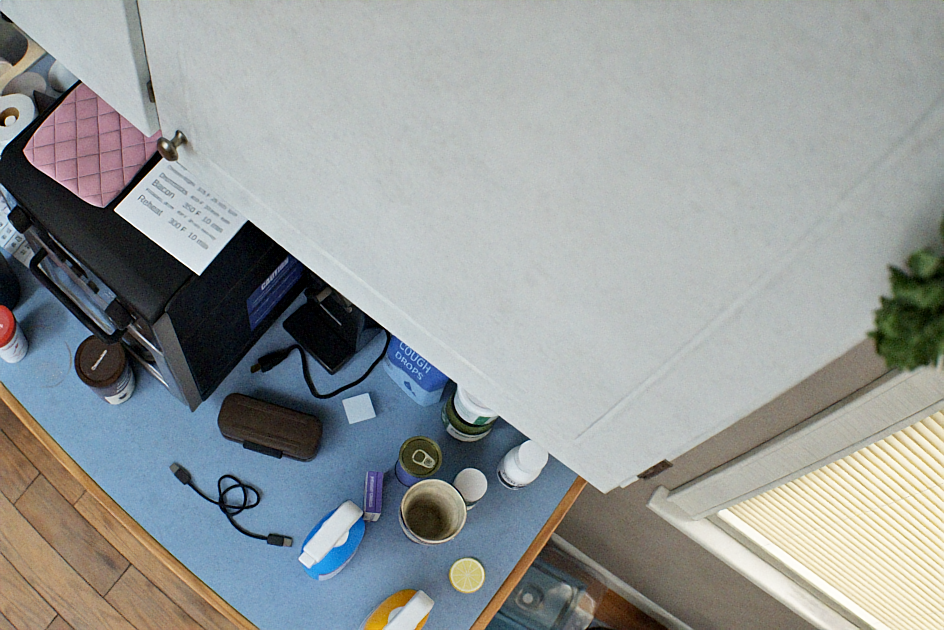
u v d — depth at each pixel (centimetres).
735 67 32.2
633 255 46.1
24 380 111.5
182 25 58.4
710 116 35.1
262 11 50.5
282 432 112.8
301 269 118.5
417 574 112.8
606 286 50.0
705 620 186.6
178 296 84.7
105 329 110.5
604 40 35.7
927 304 27.3
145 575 183.8
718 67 32.8
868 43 27.1
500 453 123.3
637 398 57.9
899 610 126.7
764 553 141.6
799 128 32.3
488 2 38.2
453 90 45.0
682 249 43.0
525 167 46.3
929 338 29.5
